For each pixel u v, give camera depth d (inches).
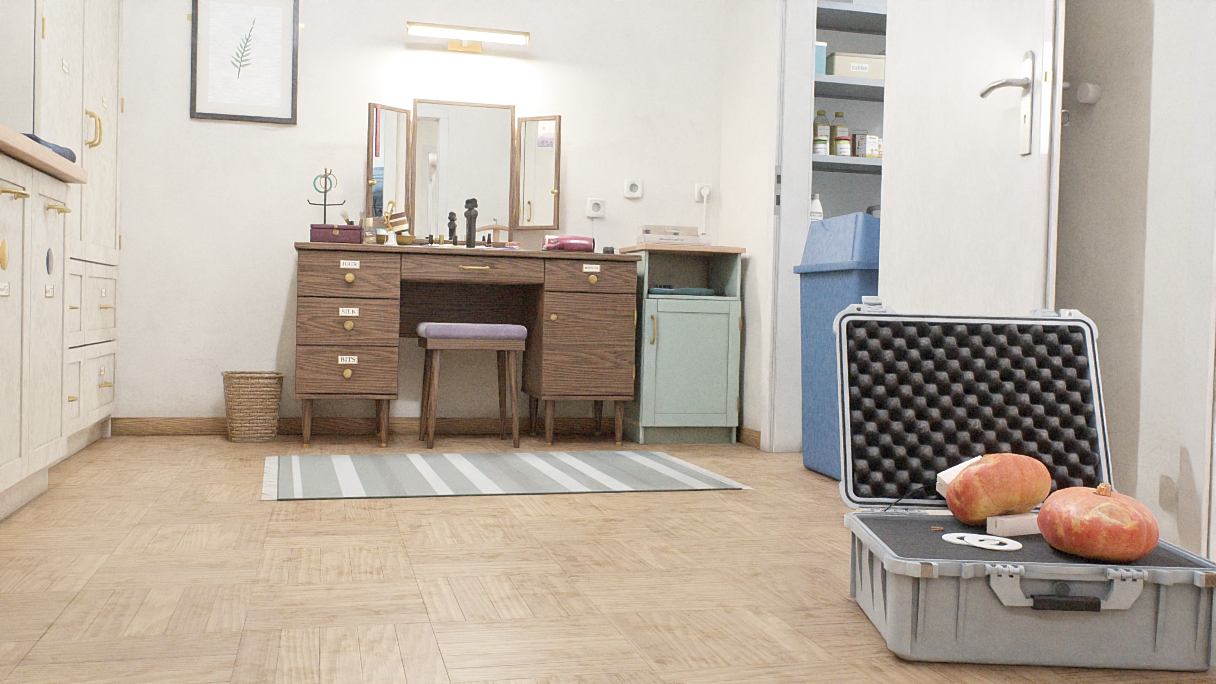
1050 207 91.03
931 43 113.57
